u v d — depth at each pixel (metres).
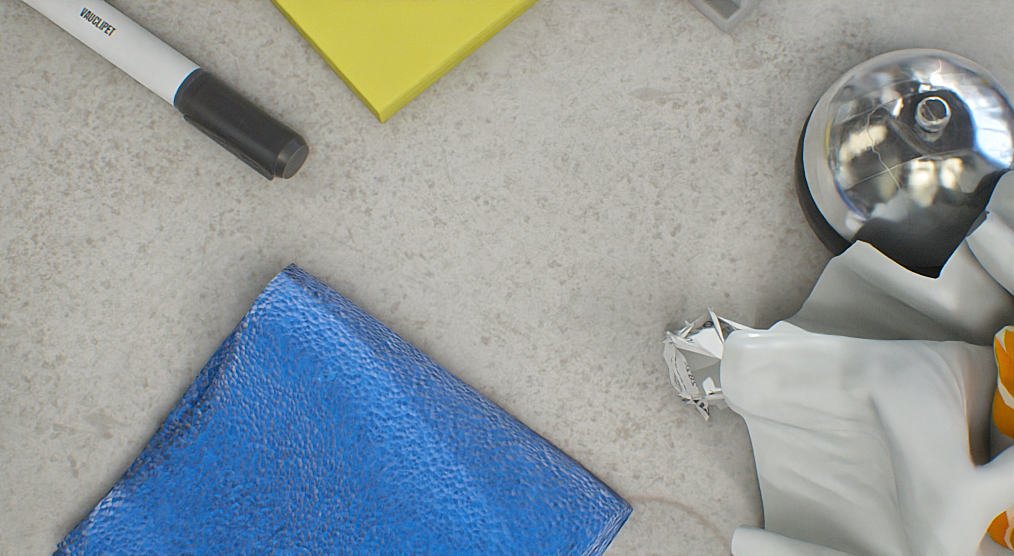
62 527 0.842
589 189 0.875
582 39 0.894
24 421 0.855
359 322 0.839
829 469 0.800
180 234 0.875
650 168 0.876
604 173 0.877
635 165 0.877
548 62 0.892
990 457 0.785
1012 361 0.769
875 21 0.892
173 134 0.888
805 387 0.759
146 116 0.891
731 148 0.878
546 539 0.813
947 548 0.743
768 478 0.814
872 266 0.795
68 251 0.875
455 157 0.881
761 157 0.876
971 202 0.825
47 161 0.887
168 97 0.880
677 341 0.836
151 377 0.858
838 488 0.804
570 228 0.870
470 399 0.837
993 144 0.827
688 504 0.836
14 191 0.883
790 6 0.895
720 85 0.886
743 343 0.769
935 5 0.893
